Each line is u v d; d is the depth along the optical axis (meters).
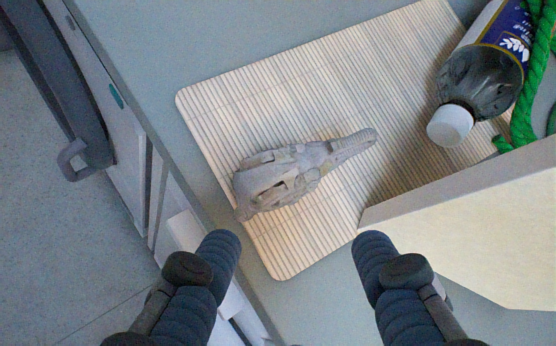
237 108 0.340
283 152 0.290
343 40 0.392
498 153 0.410
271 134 0.342
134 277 1.126
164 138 0.319
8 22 0.854
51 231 1.104
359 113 0.373
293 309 0.308
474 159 0.394
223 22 0.366
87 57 0.532
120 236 1.147
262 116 0.344
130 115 0.467
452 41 0.432
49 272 1.075
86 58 0.541
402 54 0.408
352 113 0.371
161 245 0.847
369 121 0.373
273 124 0.345
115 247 1.135
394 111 0.385
